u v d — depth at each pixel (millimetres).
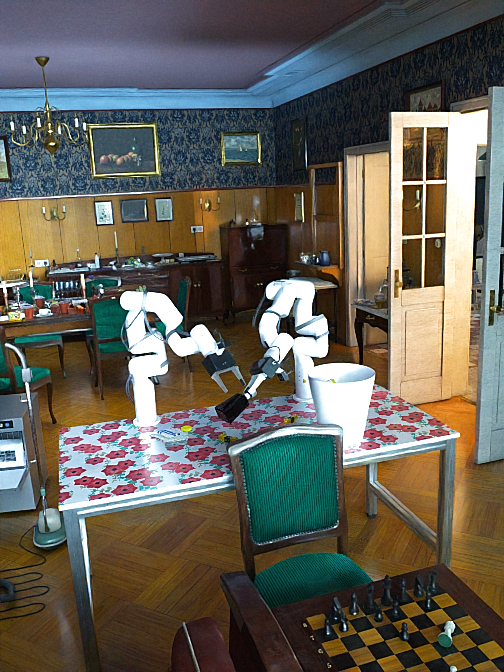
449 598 1635
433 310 4881
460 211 4814
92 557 3107
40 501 3711
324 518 2219
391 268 4674
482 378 3770
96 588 2856
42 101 7471
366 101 5935
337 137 6632
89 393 5724
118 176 7949
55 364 6779
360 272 6771
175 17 4355
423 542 3104
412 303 4800
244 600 1376
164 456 2444
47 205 7759
